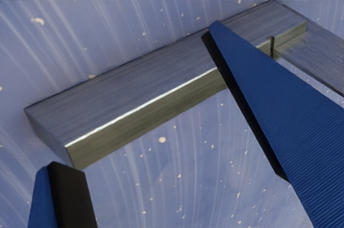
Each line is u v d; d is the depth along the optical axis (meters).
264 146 0.058
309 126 0.053
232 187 0.409
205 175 0.357
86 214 0.074
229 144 0.359
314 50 0.277
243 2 0.272
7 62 0.178
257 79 0.061
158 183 0.311
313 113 0.054
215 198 0.394
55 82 0.201
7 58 0.177
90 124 0.196
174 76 0.227
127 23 0.213
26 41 0.179
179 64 0.233
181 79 0.226
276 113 0.057
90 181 0.255
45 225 0.069
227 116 0.332
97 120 0.198
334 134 0.051
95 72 0.215
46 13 0.179
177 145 0.303
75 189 0.076
